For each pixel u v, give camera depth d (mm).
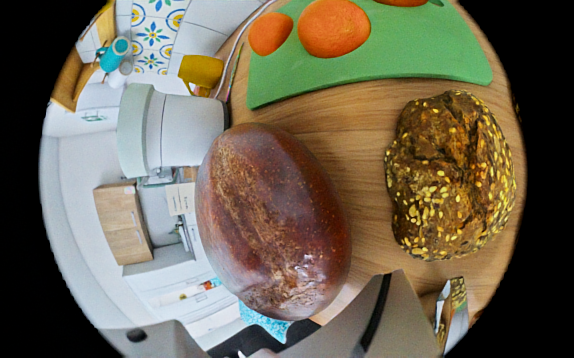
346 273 74
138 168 136
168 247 1399
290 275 66
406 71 58
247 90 184
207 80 268
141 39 132
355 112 98
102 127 588
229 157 93
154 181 1337
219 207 88
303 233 68
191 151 198
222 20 191
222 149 102
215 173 100
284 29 114
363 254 98
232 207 84
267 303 72
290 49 124
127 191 889
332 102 110
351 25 60
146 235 1126
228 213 86
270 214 72
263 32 115
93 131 549
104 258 586
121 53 95
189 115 176
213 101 217
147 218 1249
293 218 70
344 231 76
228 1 135
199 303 1286
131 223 903
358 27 60
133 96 99
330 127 115
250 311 1190
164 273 1006
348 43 74
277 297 69
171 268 1082
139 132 115
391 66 64
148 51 193
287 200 73
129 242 845
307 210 72
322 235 69
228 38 263
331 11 56
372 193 95
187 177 1257
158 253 1209
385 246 85
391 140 82
